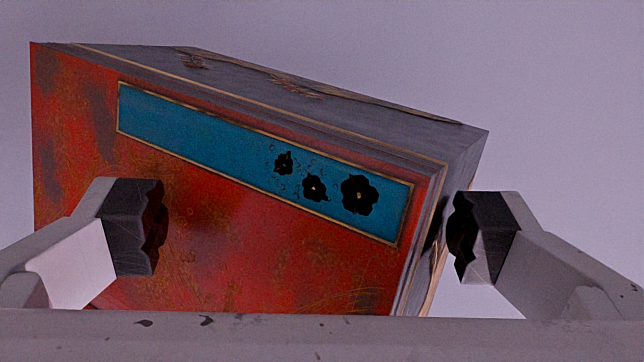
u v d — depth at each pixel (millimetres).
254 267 111
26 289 79
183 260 122
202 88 120
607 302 84
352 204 94
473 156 129
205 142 109
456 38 243
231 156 106
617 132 258
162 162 118
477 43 245
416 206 88
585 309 83
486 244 104
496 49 246
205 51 182
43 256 87
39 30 223
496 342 66
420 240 100
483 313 263
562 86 252
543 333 69
